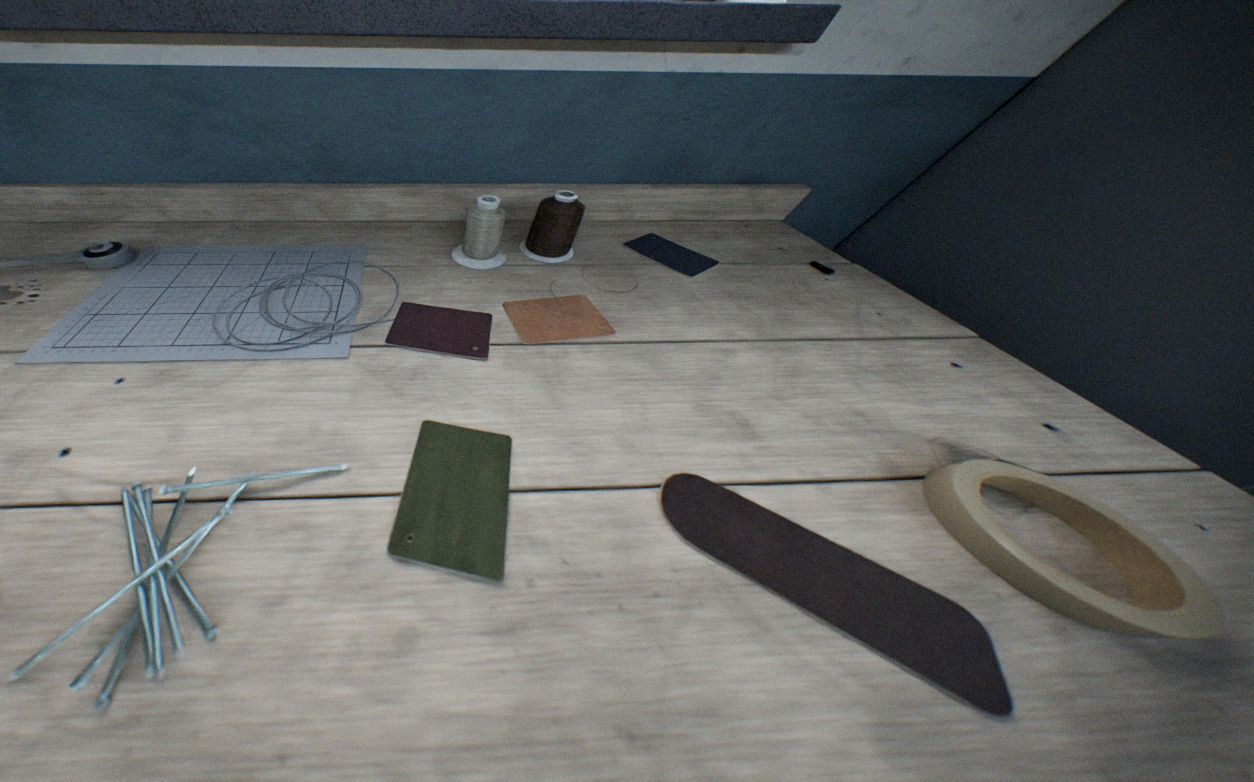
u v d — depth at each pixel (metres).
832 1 0.404
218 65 0.432
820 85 0.472
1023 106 0.480
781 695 0.189
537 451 0.290
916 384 0.348
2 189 0.522
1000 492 0.270
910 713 0.184
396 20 0.381
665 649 0.201
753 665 0.197
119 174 0.535
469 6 0.374
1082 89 0.438
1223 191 0.362
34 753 0.170
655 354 0.373
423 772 0.168
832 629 0.209
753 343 0.387
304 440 0.294
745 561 0.232
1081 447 0.300
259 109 0.472
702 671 0.195
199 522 0.247
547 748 0.174
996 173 0.503
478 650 0.200
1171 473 0.284
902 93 0.483
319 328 0.392
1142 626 0.197
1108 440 0.305
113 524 0.245
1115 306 0.419
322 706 0.183
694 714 0.183
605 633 0.206
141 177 0.540
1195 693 0.191
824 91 0.478
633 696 0.187
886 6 0.409
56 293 0.434
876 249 0.634
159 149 0.508
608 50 0.434
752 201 0.581
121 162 0.521
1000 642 0.206
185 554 0.226
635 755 0.173
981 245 0.517
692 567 0.231
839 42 0.435
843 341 0.392
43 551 0.232
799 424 0.312
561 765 0.170
